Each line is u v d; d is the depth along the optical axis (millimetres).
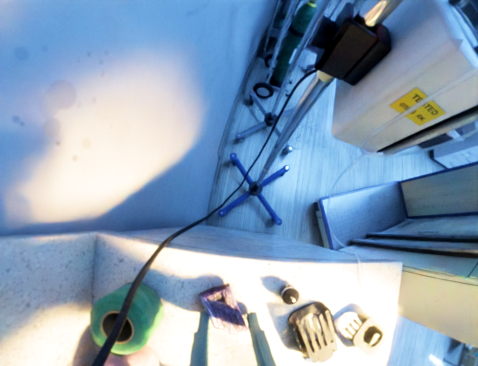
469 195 933
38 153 61
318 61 164
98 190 134
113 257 128
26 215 56
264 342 140
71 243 87
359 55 150
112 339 57
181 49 227
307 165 1261
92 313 82
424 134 200
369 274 280
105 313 88
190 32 227
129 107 158
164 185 334
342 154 1407
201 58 325
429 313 521
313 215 1239
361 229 1207
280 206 1143
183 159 426
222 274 187
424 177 1206
